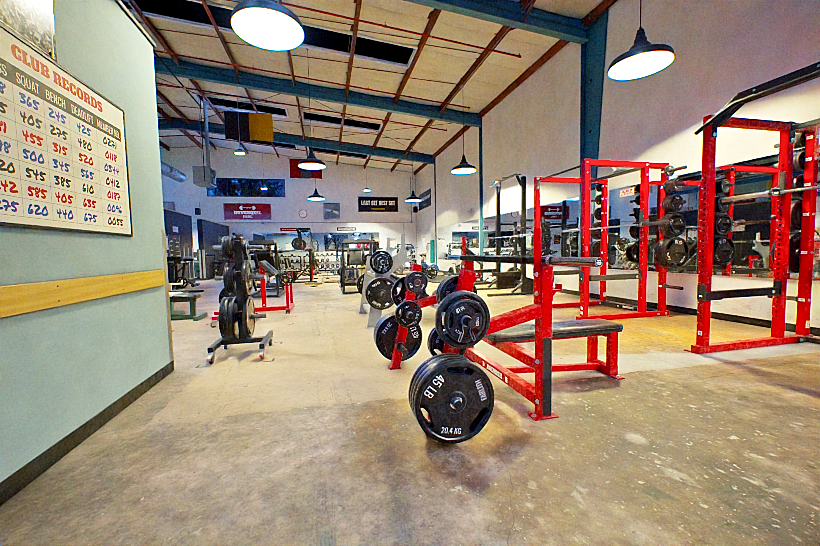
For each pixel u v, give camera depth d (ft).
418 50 27.852
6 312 5.151
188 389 9.237
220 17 26.294
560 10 22.807
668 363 10.444
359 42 28.156
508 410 7.644
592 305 21.015
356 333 15.180
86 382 6.892
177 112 44.662
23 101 5.616
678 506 4.720
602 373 9.745
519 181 26.380
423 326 16.286
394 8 23.813
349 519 4.624
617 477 5.344
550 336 7.140
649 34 19.280
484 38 26.350
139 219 9.107
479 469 5.616
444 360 6.177
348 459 5.966
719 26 15.900
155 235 9.941
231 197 61.738
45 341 5.926
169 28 27.819
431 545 4.187
